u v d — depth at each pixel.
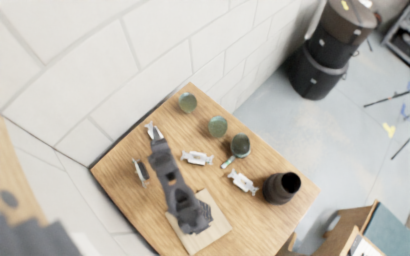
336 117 1.887
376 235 0.965
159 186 0.657
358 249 0.718
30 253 0.159
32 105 0.417
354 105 1.952
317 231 1.459
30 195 0.268
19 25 0.287
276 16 1.201
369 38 2.453
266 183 0.624
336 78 1.616
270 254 0.570
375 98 2.002
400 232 0.958
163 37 0.642
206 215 0.592
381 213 1.018
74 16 0.372
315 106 1.934
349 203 1.542
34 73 0.376
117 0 0.429
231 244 0.585
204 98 0.795
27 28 0.304
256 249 0.578
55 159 0.507
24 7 0.274
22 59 0.333
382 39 2.476
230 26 0.898
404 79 2.159
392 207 1.503
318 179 1.637
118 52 0.543
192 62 0.874
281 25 1.372
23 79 0.361
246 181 0.641
